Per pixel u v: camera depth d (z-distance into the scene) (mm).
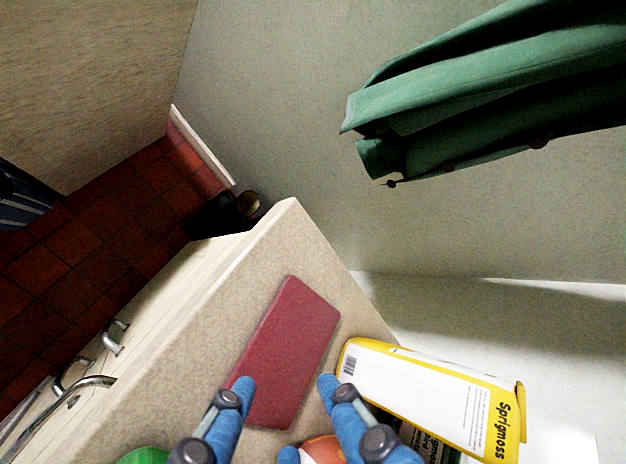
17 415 398
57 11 213
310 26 378
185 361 149
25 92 268
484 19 177
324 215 826
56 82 295
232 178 1016
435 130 256
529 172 340
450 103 213
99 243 724
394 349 234
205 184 1033
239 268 188
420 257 685
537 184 343
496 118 205
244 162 867
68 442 107
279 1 368
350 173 614
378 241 754
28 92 271
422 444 257
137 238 818
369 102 305
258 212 1116
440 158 273
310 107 525
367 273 932
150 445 124
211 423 76
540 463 261
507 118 198
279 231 219
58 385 237
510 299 487
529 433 294
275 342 194
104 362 304
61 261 639
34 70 252
